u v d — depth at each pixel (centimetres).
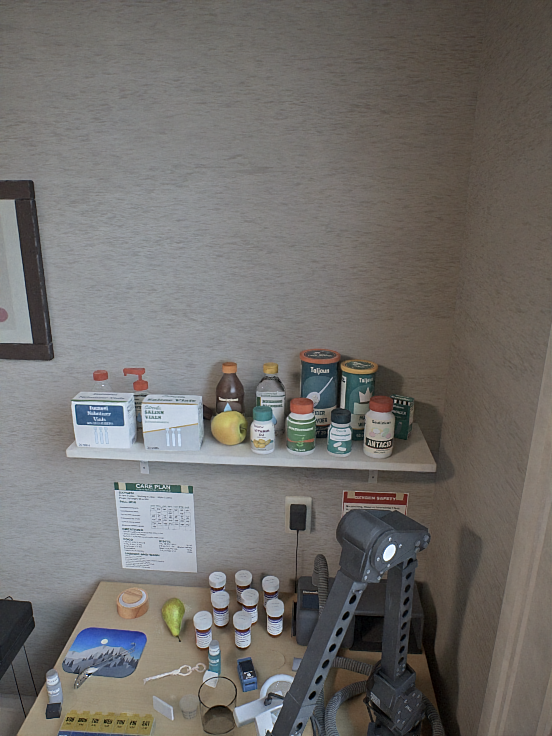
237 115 115.0
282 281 125.4
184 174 119.6
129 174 120.4
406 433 123.3
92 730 107.9
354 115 113.4
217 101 114.4
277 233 122.1
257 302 127.3
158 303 129.1
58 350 134.7
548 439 68.6
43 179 122.1
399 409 122.6
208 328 130.2
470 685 103.6
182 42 111.4
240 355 131.7
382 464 113.8
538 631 71.0
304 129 114.9
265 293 126.5
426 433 134.5
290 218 120.9
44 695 115.5
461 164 114.8
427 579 143.4
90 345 133.7
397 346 128.2
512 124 90.2
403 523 87.4
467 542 109.3
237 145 116.9
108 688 117.5
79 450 118.1
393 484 139.5
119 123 117.2
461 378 117.6
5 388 139.1
